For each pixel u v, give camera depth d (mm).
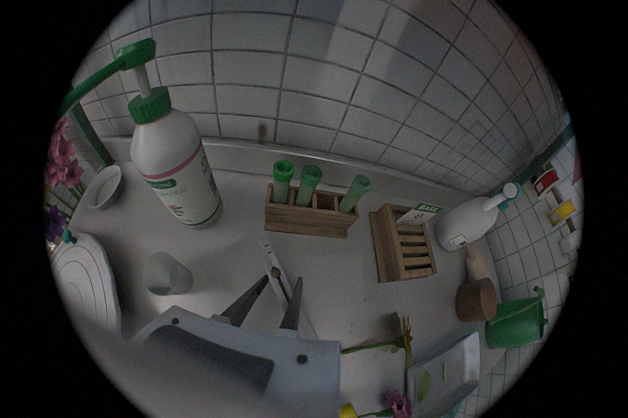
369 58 156
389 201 327
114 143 177
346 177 291
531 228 221
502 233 321
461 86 158
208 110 211
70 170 142
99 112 140
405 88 184
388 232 247
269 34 132
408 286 235
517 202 278
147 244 170
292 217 224
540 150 188
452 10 73
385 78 177
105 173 176
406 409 89
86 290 72
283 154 247
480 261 305
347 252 247
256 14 109
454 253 298
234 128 246
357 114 229
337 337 176
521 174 228
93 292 78
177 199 140
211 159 248
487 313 164
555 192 124
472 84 148
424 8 86
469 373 134
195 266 181
